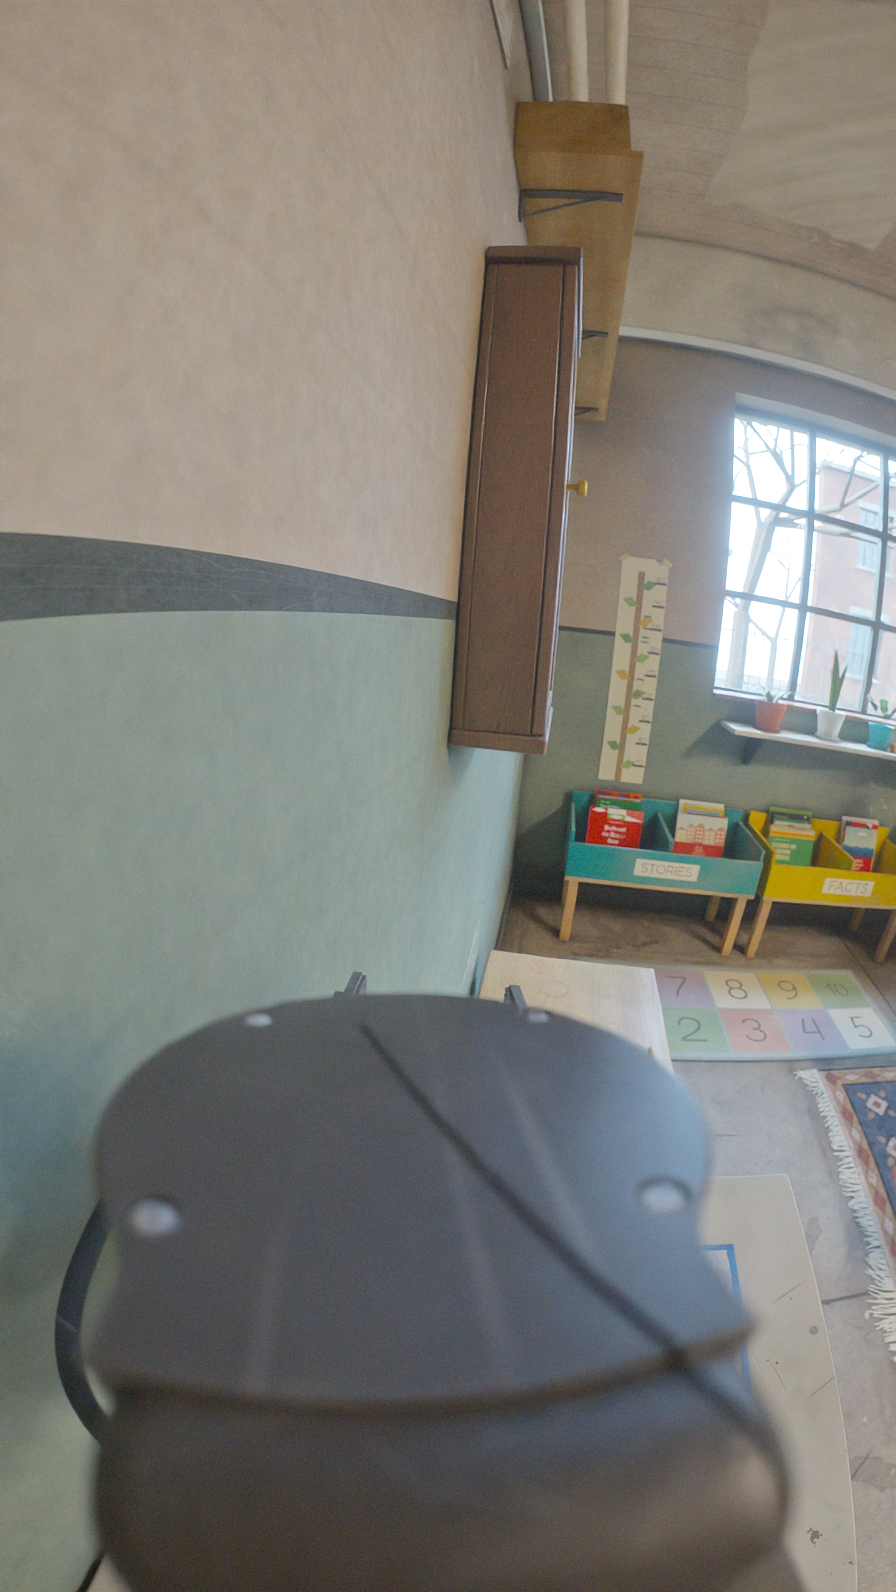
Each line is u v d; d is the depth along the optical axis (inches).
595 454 75.39
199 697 6.91
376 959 17.29
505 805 64.26
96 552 4.47
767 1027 64.16
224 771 7.81
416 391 13.20
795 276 55.99
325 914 12.58
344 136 5.01
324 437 8.84
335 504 10.01
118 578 4.90
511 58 11.30
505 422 20.34
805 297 57.33
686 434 71.61
